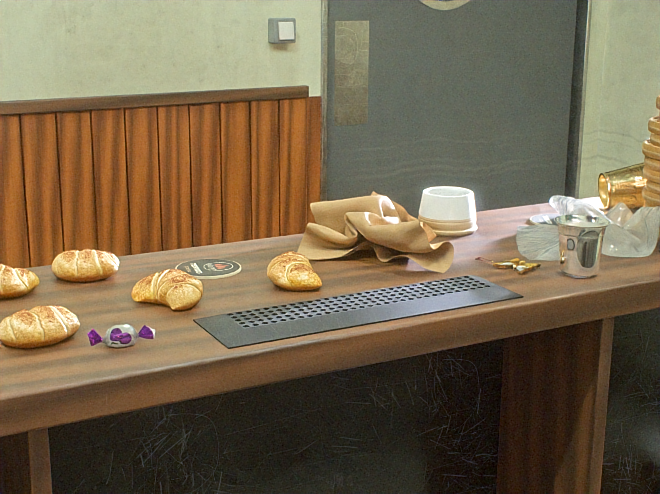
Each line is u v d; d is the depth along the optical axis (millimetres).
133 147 2923
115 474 1392
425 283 1389
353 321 1261
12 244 2825
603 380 1480
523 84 3572
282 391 1487
